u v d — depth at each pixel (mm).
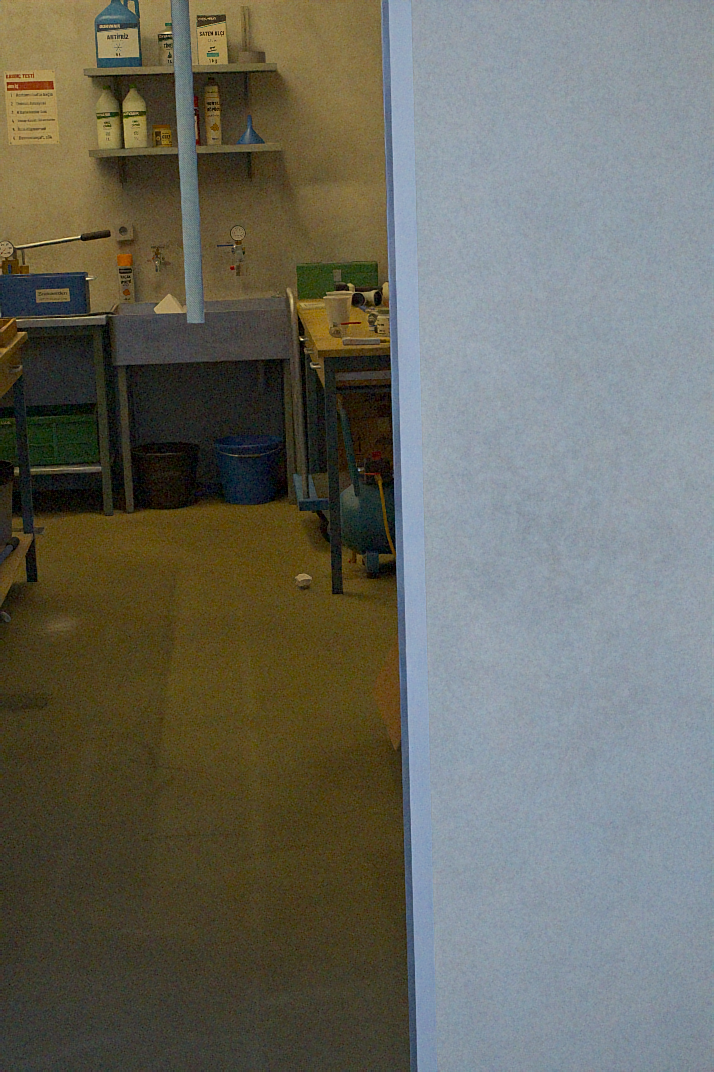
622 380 1184
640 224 1163
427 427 1181
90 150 7253
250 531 6806
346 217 7619
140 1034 2964
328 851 3704
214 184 7550
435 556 1200
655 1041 1287
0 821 3931
